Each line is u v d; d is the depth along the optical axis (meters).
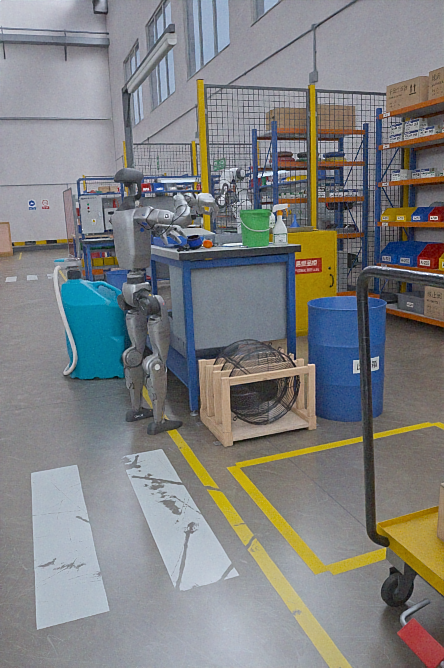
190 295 2.800
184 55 11.571
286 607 1.481
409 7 4.998
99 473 2.322
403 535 1.423
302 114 4.993
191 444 2.580
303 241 4.488
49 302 7.260
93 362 3.652
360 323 1.236
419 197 5.219
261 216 2.857
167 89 13.309
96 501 2.091
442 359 3.800
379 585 1.549
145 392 3.370
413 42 5.014
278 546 1.760
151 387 2.661
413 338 4.438
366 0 5.582
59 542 1.828
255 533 1.838
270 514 1.950
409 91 4.560
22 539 1.852
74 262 3.654
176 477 2.258
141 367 2.871
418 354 3.955
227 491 2.127
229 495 2.096
